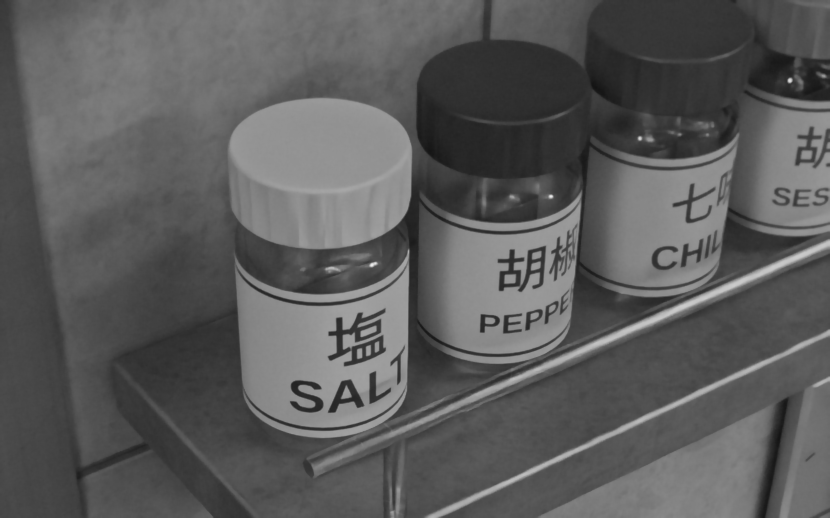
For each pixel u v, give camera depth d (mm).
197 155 493
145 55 465
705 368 511
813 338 523
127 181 485
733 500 765
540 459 480
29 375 500
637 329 473
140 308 512
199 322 529
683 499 741
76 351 507
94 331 507
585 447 485
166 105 478
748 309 533
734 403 516
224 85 485
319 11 490
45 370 502
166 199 496
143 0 456
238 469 476
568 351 463
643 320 474
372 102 520
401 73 520
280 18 484
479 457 480
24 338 492
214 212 508
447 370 510
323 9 491
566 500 493
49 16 442
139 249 500
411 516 462
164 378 506
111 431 532
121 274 501
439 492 470
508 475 475
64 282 491
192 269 516
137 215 493
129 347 518
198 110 485
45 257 483
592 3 550
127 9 454
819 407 740
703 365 512
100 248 492
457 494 469
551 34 547
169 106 479
